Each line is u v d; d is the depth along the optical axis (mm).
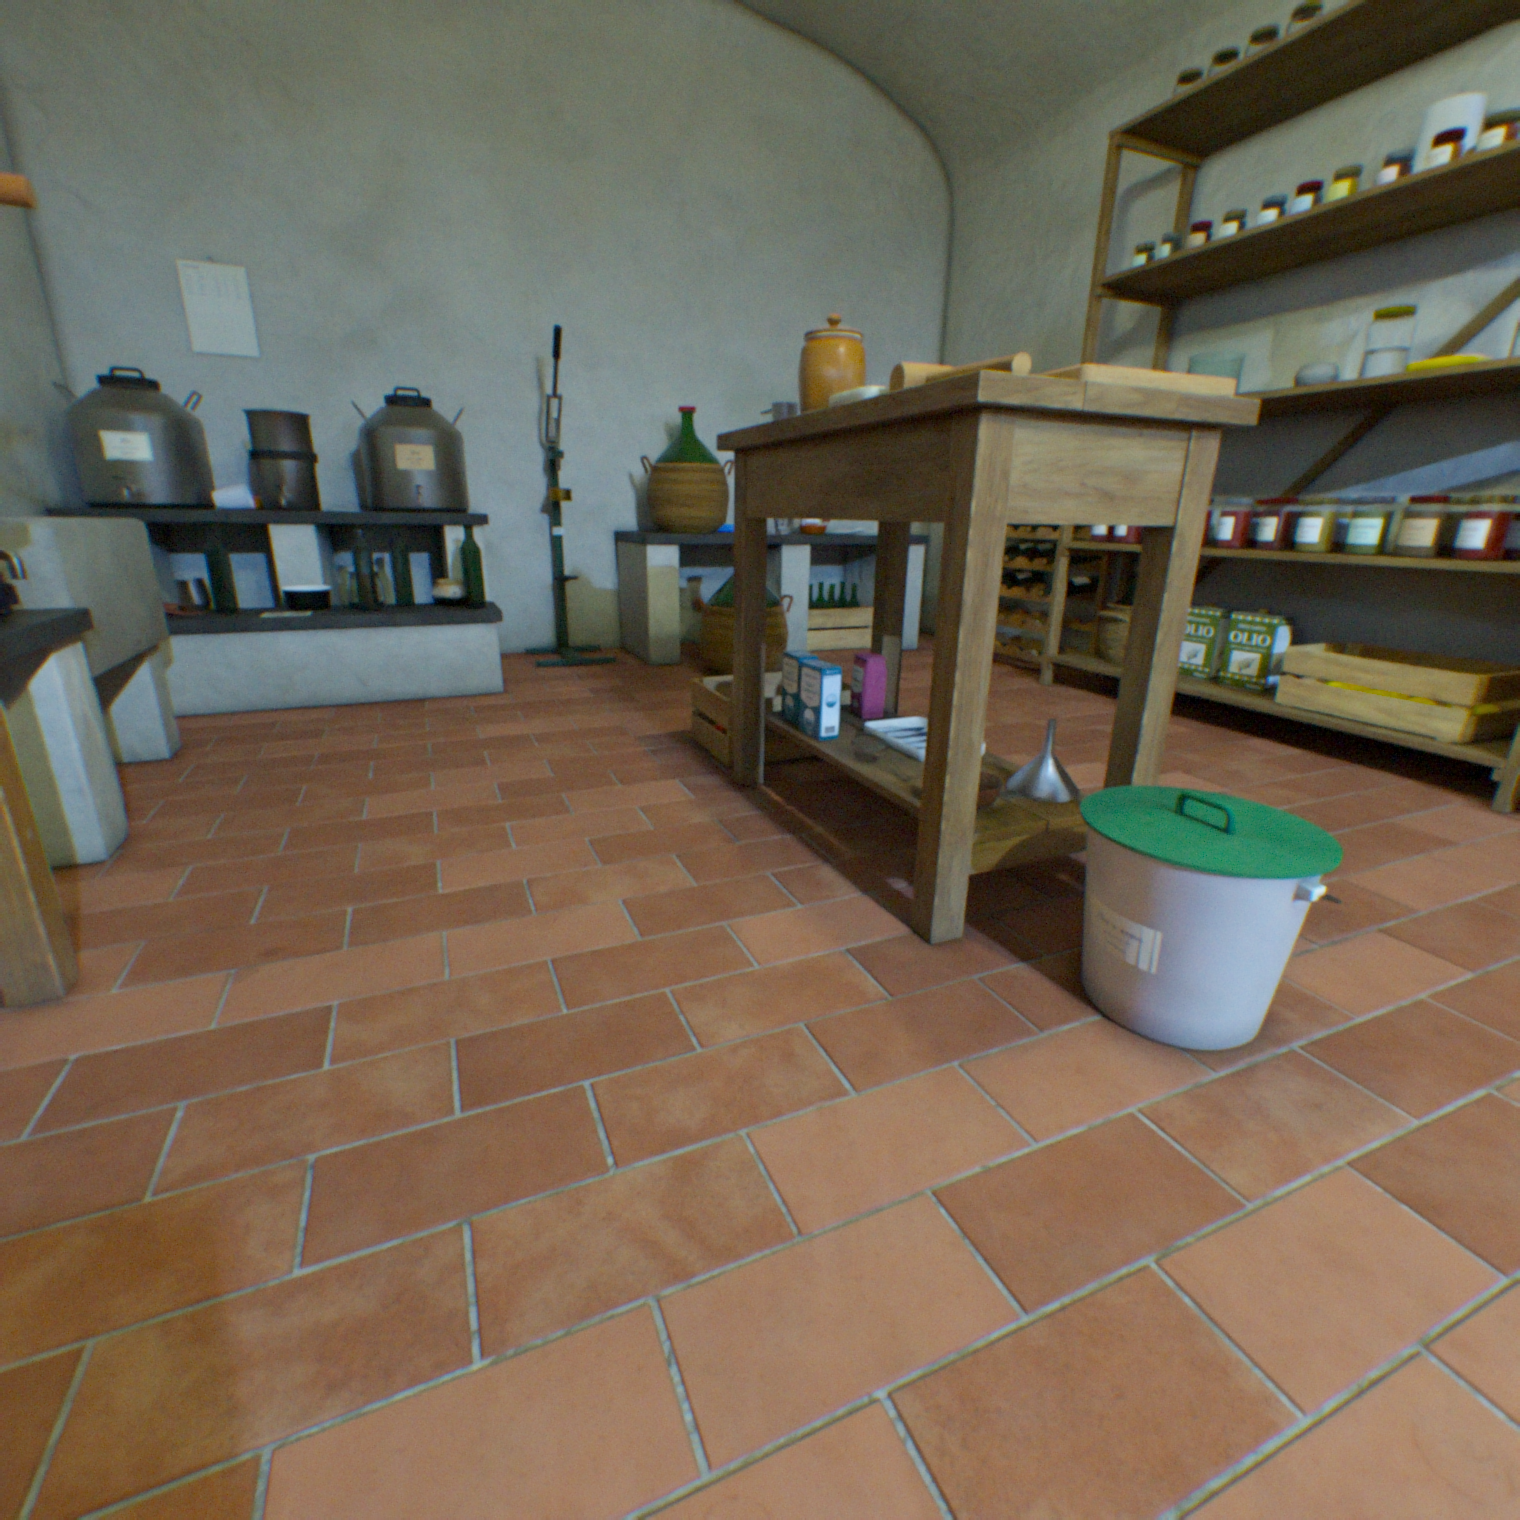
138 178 2629
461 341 3141
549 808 1708
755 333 3600
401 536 3254
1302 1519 509
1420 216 1988
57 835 1372
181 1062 911
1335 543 2208
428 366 3120
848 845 1540
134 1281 653
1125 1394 580
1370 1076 919
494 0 2874
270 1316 627
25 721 1309
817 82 3400
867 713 1819
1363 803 1816
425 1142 801
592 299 3289
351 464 3108
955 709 1070
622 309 3345
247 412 2557
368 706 2563
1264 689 2393
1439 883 1416
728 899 1316
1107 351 3071
